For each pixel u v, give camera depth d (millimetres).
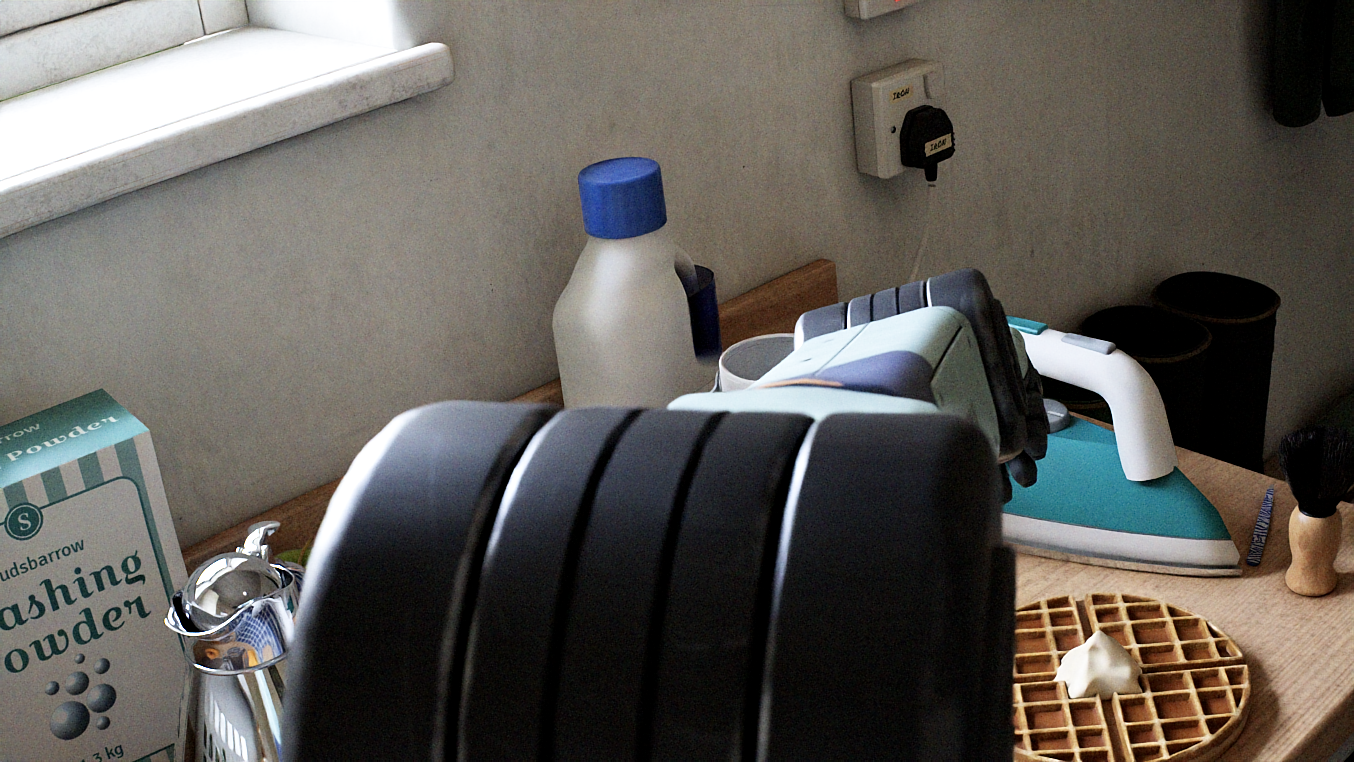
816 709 202
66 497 891
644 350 1130
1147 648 950
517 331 1240
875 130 1403
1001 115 1557
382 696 216
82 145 995
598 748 208
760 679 210
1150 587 1035
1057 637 980
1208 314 1682
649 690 210
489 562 222
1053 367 1058
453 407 258
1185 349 1695
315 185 1097
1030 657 959
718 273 1362
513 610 216
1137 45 1682
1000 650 220
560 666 213
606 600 215
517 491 230
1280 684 923
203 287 1061
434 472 235
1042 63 1580
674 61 1275
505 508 228
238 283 1077
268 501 1133
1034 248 1643
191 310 1059
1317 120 1989
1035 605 1010
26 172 962
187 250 1047
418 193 1153
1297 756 869
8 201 934
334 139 1098
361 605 222
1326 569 993
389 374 1174
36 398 1001
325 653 220
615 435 241
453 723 216
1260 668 940
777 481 225
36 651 902
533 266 1235
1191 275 1788
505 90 1179
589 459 234
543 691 211
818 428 237
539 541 222
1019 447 596
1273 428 2101
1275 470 2071
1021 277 1640
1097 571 1061
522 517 226
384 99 1087
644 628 211
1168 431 1034
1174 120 1762
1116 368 1029
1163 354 1723
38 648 903
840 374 414
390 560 224
